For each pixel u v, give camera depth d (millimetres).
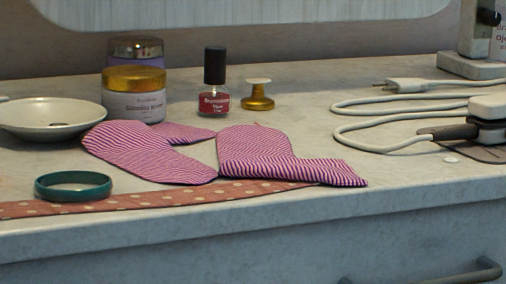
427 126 1180
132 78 1097
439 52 1444
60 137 1038
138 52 1243
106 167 986
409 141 1071
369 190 976
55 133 1023
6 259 834
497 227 1083
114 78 1100
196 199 916
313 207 953
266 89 1288
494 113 1098
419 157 1072
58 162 991
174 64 1382
